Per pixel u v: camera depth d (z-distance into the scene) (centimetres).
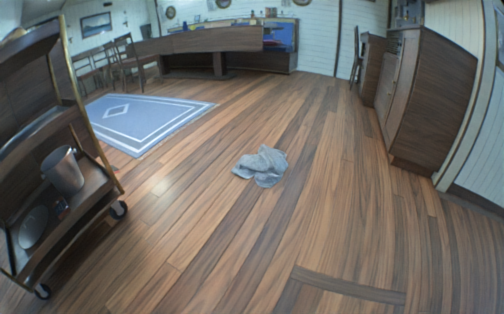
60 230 45.0
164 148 120.2
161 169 103.6
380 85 134.6
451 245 47.0
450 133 62.0
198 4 301.7
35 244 38.7
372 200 79.0
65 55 33.5
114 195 69.1
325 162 103.3
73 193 60.3
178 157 111.8
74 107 43.6
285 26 241.0
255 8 268.3
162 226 74.3
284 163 96.8
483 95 32.1
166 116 158.8
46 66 53.3
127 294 49.5
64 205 53.3
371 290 46.7
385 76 120.0
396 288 43.9
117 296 48.0
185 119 150.9
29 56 29.3
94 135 53.0
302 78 250.0
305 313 45.5
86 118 48.3
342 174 94.9
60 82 65.2
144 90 241.8
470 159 52.8
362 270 53.8
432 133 70.4
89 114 193.6
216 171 100.9
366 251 59.5
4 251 41.0
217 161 107.4
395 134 85.9
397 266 50.8
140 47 253.3
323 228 70.8
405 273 47.3
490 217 42.9
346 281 51.9
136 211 80.2
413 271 46.5
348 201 80.4
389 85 107.1
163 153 115.8
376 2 165.1
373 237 63.7
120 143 128.1
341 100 183.0
